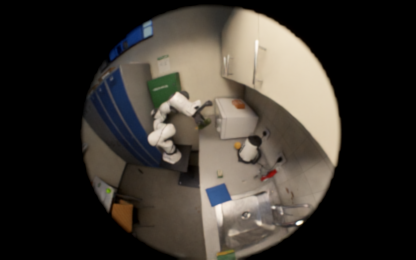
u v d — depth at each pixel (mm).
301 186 181
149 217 565
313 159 153
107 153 709
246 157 572
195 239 429
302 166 217
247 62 241
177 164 730
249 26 94
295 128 292
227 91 915
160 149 928
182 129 1282
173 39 362
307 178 160
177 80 668
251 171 549
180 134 1354
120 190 714
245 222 323
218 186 476
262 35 85
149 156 1014
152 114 657
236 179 516
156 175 1264
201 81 801
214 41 446
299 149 259
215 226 256
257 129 762
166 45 396
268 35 68
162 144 562
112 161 808
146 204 744
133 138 707
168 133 558
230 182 503
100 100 240
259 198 446
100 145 548
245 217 361
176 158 744
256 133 787
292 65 68
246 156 567
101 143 580
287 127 361
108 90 240
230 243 157
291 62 66
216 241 166
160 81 598
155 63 518
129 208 328
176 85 672
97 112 288
